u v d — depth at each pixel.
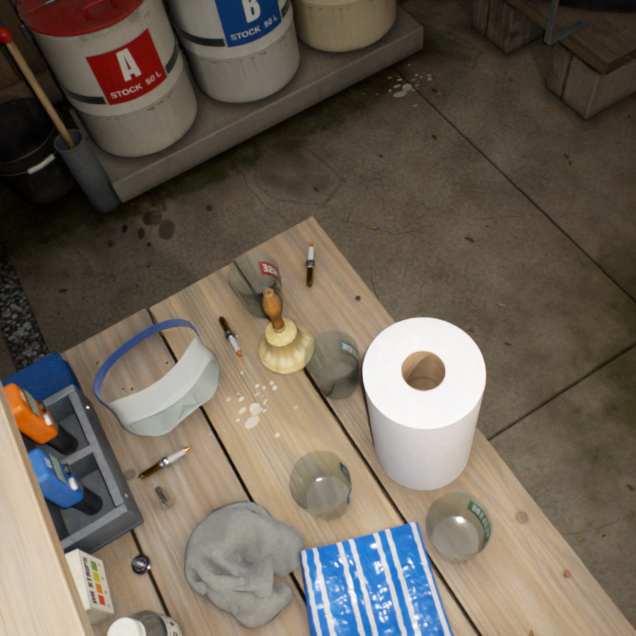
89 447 0.887
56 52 1.918
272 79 2.289
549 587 0.801
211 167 2.357
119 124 2.133
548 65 2.419
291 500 0.888
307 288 1.049
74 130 2.097
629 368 1.817
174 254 2.184
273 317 0.897
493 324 1.929
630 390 1.787
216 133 2.305
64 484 0.786
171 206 2.288
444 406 0.688
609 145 2.206
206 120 2.335
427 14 2.631
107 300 2.123
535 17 2.160
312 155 2.331
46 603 0.463
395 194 2.205
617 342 1.859
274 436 0.935
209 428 0.951
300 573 0.841
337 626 0.791
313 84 2.374
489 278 2.006
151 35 1.971
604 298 1.930
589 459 1.709
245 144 2.393
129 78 2.002
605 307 1.916
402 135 2.330
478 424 1.787
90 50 1.894
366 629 0.792
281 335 0.945
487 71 2.438
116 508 0.842
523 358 1.867
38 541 0.485
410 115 2.373
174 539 0.879
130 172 2.252
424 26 2.598
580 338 1.877
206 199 2.286
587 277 1.971
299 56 2.403
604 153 2.192
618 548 1.598
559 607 0.789
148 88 2.062
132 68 1.983
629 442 1.719
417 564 0.820
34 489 0.510
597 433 1.740
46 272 2.207
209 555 0.825
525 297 1.961
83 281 2.171
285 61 2.284
